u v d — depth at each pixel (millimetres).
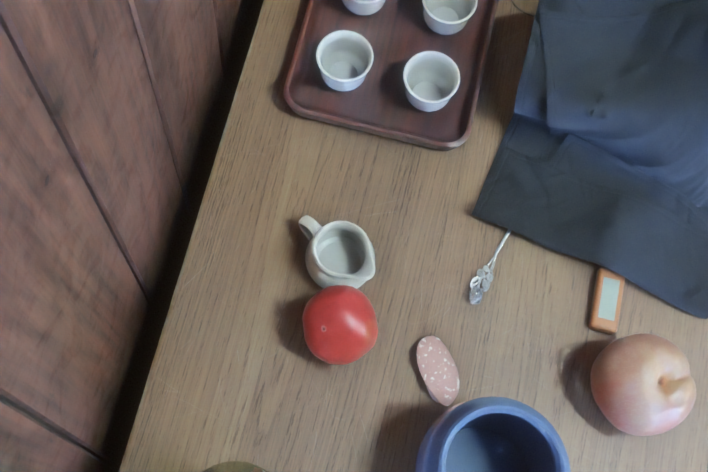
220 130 1028
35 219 541
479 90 899
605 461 795
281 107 882
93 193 646
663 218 849
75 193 600
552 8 832
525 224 845
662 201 857
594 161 865
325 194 857
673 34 824
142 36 663
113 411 846
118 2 594
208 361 803
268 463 779
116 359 811
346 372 807
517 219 846
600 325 820
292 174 861
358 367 809
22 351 572
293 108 859
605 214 843
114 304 761
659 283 831
